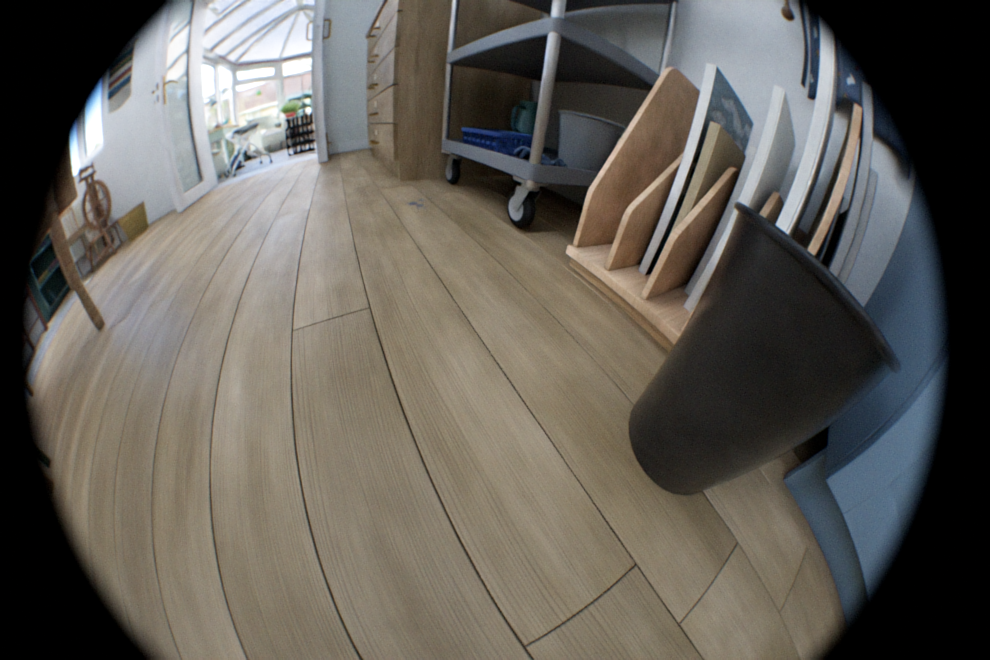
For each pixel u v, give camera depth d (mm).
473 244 544
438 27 513
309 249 496
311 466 211
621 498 217
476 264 486
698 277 388
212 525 136
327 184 915
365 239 534
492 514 205
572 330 382
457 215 662
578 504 214
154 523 97
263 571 128
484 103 809
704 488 187
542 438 261
